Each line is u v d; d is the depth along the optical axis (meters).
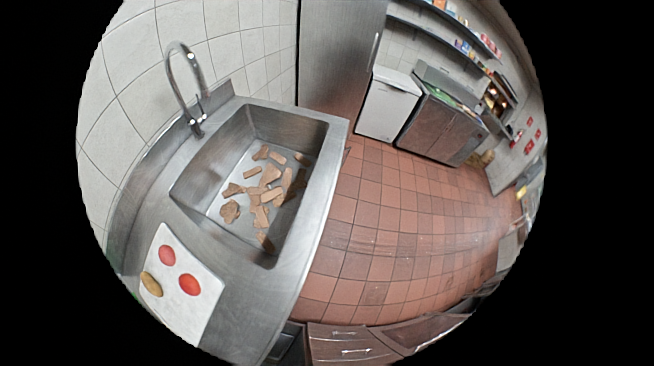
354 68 1.055
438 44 0.964
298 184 0.595
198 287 0.117
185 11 0.184
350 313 0.489
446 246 0.758
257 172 0.625
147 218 0.184
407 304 0.434
